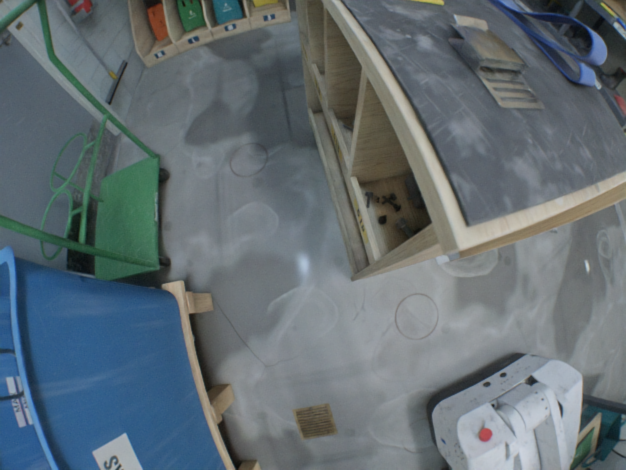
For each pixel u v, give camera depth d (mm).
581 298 818
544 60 158
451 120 124
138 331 413
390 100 142
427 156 123
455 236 111
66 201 707
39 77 415
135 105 1180
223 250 914
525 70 133
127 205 815
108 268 741
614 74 553
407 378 775
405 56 141
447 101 129
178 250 915
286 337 825
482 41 133
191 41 1256
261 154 1032
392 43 146
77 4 400
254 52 1257
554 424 351
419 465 656
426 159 123
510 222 112
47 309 192
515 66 134
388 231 457
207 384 766
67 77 338
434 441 632
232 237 929
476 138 121
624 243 888
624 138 137
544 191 112
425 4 172
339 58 363
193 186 995
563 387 419
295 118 1086
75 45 558
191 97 1159
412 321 835
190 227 942
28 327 142
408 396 755
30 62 323
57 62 274
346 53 355
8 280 188
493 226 112
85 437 150
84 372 223
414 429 712
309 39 465
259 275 888
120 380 301
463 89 133
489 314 831
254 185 990
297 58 1223
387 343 815
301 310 852
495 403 535
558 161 119
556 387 436
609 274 840
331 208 958
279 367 793
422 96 129
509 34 167
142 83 1245
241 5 1269
